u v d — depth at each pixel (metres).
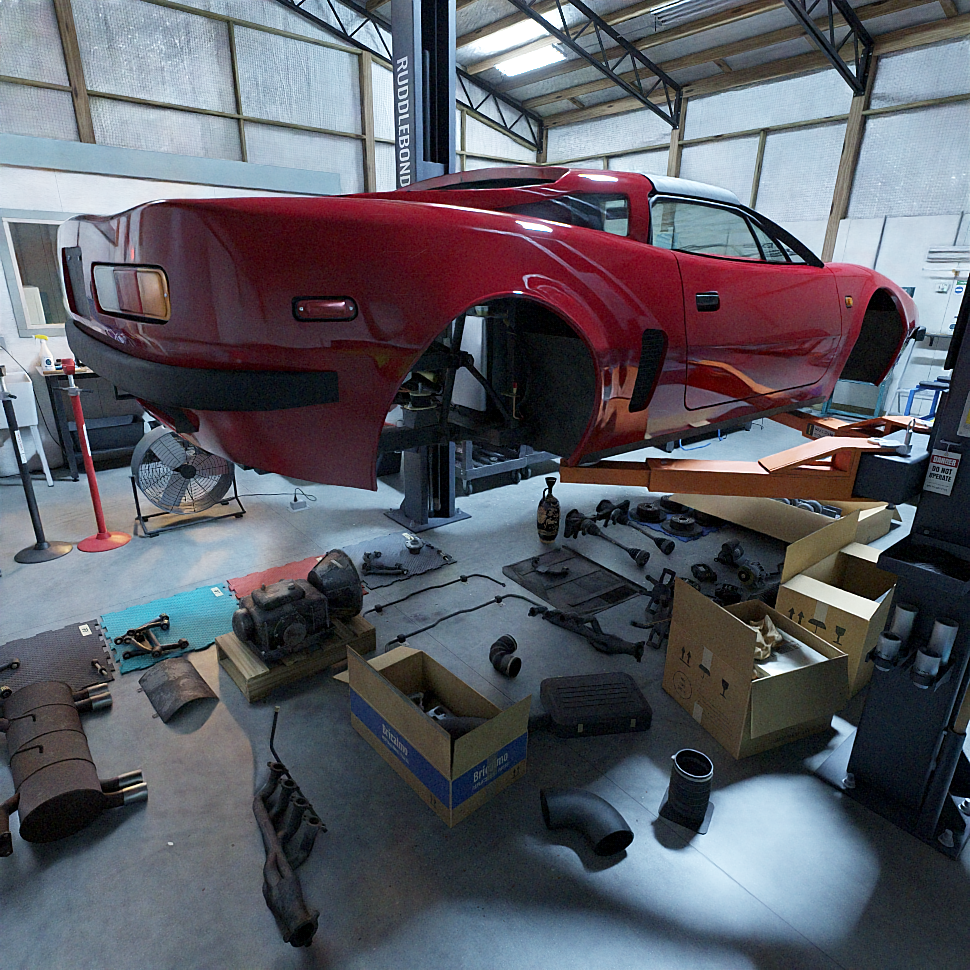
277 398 1.211
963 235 6.817
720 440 6.761
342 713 2.572
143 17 7.286
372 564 3.696
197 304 1.162
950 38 6.621
